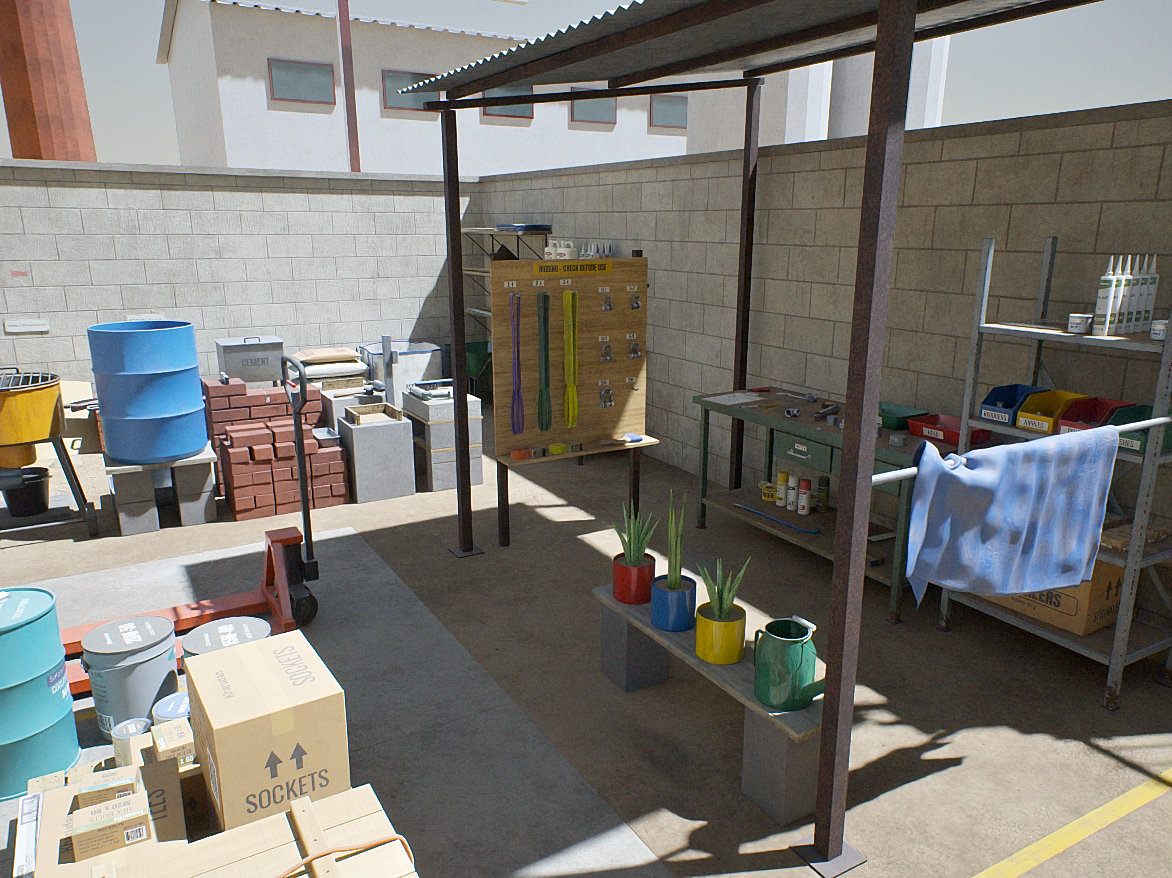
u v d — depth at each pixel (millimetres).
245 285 8066
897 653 3780
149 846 2038
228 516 5512
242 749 2046
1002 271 4091
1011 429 3559
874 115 2060
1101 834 2694
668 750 3085
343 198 8335
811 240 5104
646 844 2629
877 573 4123
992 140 4055
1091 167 3692
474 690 3475
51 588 4454
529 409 4870
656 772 2964
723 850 2604
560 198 7613
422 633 3952
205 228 7798
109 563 4770
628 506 5701
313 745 2144
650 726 3230
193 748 2495
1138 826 2733
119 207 7439
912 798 2843
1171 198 3450
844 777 2505
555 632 3960
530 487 6105
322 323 8491
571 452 4914
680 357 6375
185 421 5168
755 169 5327
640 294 5077
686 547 4988
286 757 2112
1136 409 3362
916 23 3911
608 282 4949
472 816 2749
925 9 3042
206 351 8023
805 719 2634
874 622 4068
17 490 5333
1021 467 2611
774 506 5082
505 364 4733
